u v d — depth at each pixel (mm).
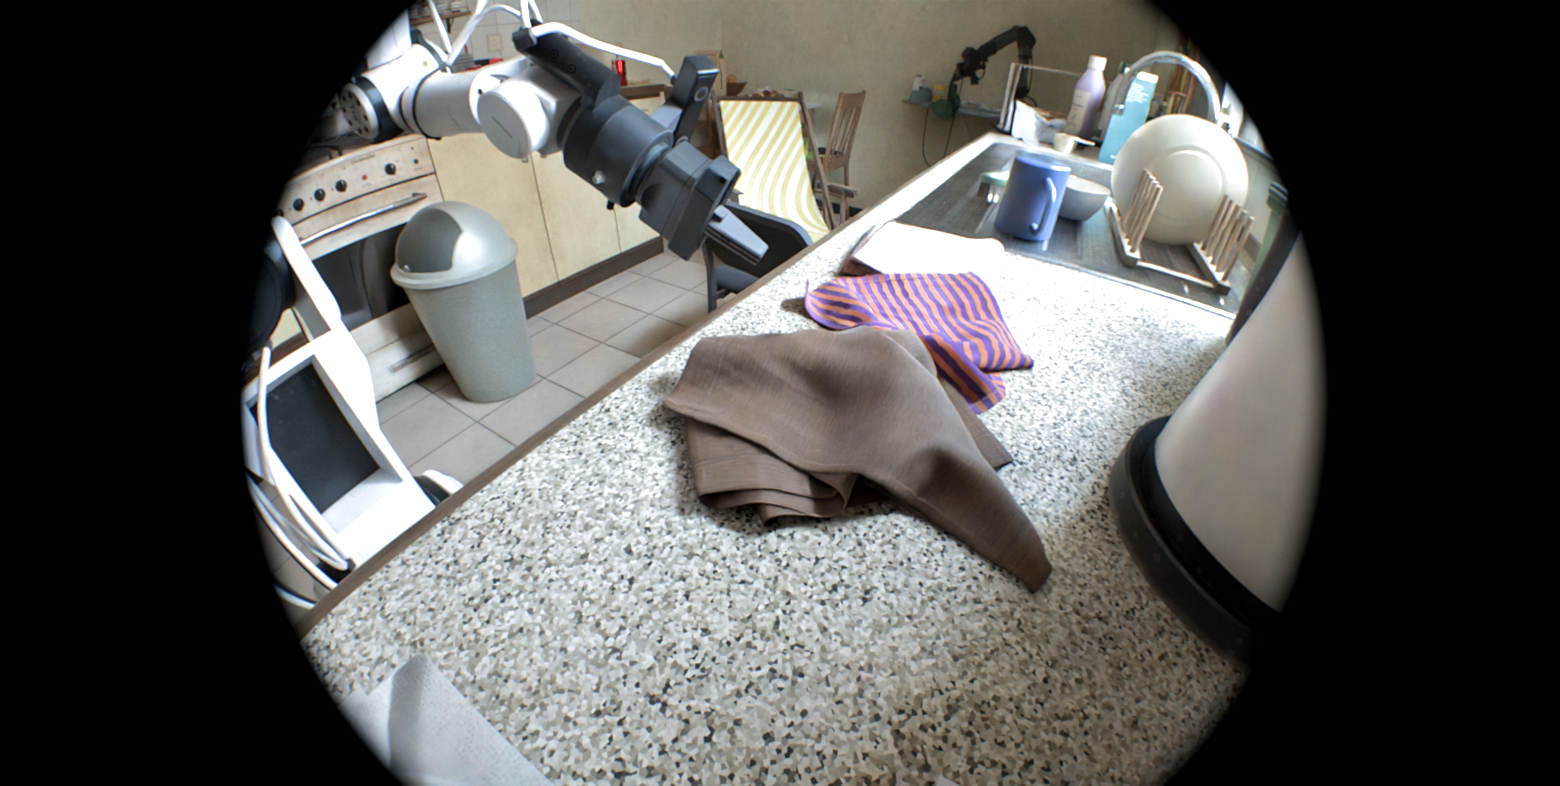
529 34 347
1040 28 2291
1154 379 353
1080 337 397
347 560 401
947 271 465
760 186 2381
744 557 217
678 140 522
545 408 1634
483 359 1506
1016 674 179
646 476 252
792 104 2429
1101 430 300
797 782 148
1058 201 575
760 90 3099
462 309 1366
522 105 373
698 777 147
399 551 205
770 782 148
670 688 170
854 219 608
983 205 720
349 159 1186
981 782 148
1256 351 176
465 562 204
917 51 2663
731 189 451
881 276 448
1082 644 188
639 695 167
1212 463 190
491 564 205
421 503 473
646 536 223
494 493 236
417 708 150
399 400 1621
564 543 217
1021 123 1350
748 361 296
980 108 2414
